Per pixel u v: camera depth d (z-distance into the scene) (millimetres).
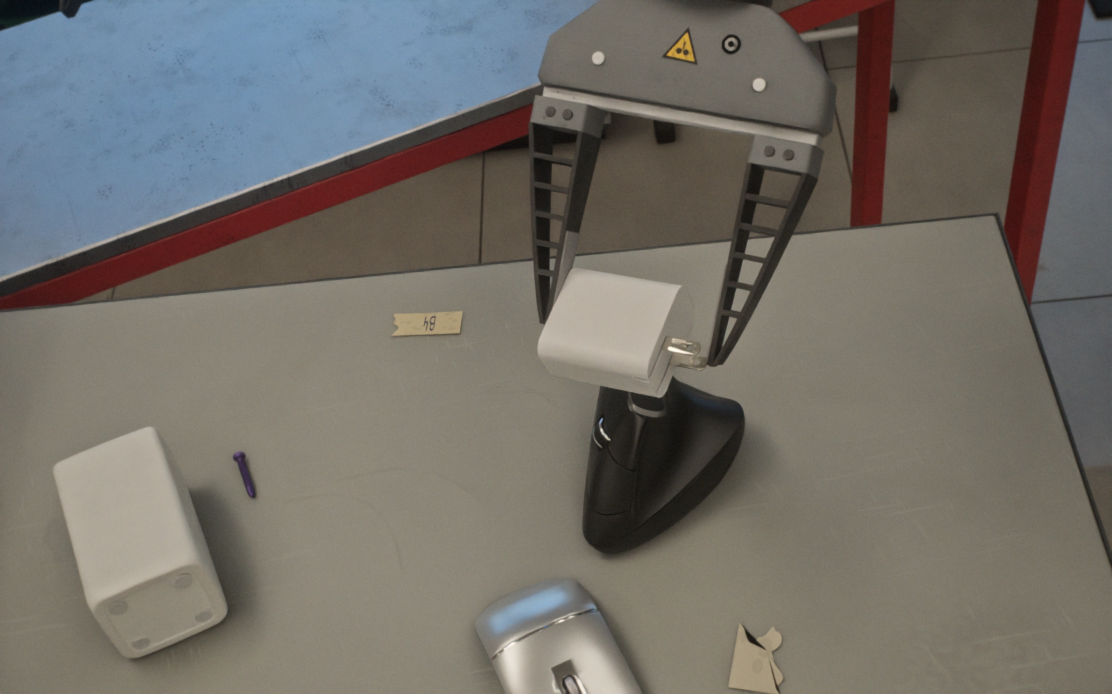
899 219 2200
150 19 1189
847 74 2460
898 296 839
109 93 1123
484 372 837
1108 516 1790
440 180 2394
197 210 1015
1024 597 693
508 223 2301
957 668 672
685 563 730
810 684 675
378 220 2343
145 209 1019
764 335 831
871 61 1617
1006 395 780
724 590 716
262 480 801
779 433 780
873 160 1733
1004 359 797
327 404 835
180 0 1204
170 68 1137
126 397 858
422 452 801
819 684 675
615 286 616
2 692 726
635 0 598
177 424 838
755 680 679
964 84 2404
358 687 703
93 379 871
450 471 789
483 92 1066
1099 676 661
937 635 685
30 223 1023
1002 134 2306
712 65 587
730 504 752
